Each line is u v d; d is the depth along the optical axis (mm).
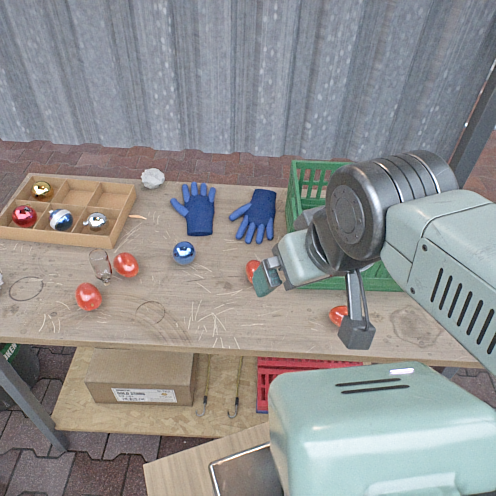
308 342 896
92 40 1010
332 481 151
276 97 1099
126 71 1076
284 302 968
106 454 1519
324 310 958
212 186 1264
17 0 951
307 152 1218
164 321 916
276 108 1121
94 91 1104
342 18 956
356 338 360
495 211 241
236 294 978
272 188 1272
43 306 928
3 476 1453
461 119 1142
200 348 880
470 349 223
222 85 1080
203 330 904
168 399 1433
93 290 906
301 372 208
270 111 1128
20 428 1569
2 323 892
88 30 993
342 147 1218
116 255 1046
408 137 1182
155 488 750
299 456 153
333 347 890
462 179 1216
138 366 1390
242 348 878
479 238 219
